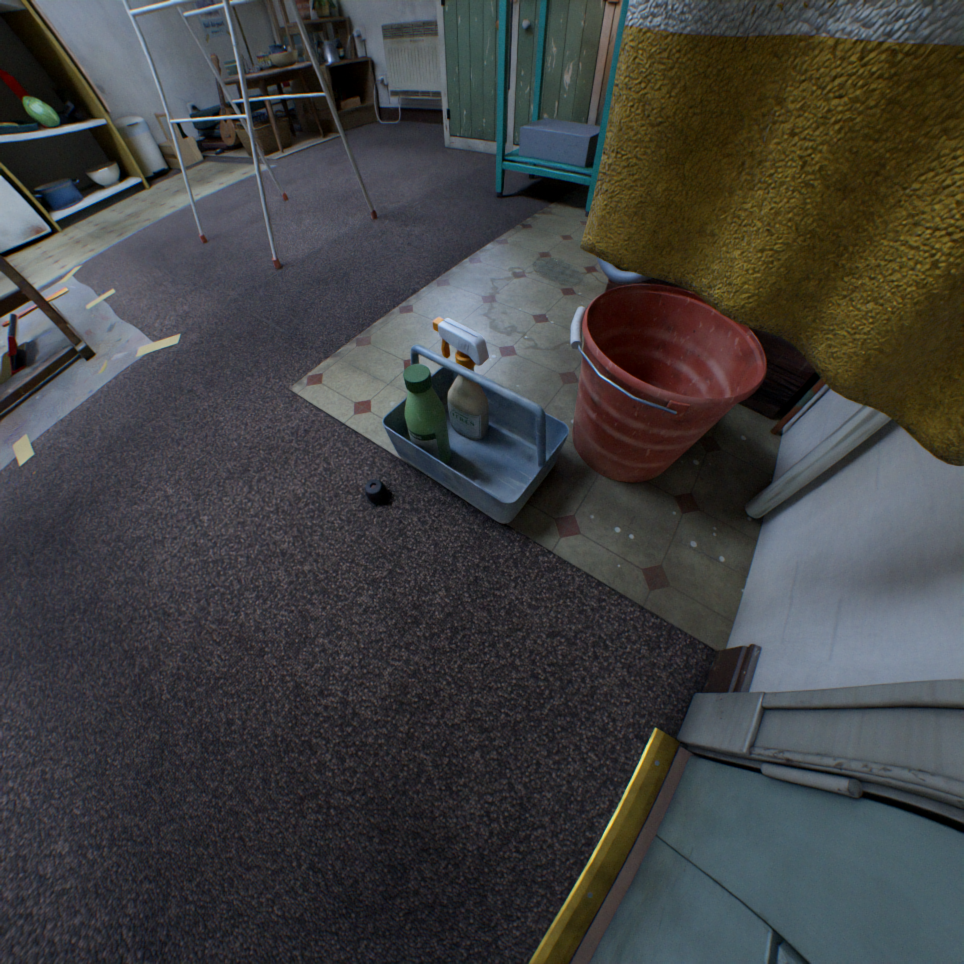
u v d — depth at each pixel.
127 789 0.384
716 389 0.552
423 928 0.325
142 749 0.414
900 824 0.161
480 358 0.521
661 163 0.151
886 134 0.098
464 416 0.635
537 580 0.551
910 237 0.109
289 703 0.460
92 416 0.766
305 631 0.513
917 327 0.120
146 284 1.117
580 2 1.064
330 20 1.813
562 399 0.746
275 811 0.388
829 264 0.136
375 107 2.228
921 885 0.144
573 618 0.520
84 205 1.658
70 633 0.494
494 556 0.573
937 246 0.102
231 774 0.408
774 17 0.098
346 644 0.504
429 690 0.472
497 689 0.472
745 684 0.385
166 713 0.443
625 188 0.170
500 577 0.555
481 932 0.323
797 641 0.350
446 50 1.424
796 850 0.204
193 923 0.314
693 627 0.504
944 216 0.098
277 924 0.319
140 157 1.900
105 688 0.453
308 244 1.180
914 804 0.160
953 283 0.104
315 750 0.430
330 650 0.499
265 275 1.074
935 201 0.099
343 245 1.159
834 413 0.514
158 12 1.742
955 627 0.190
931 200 0.100
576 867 0.359
